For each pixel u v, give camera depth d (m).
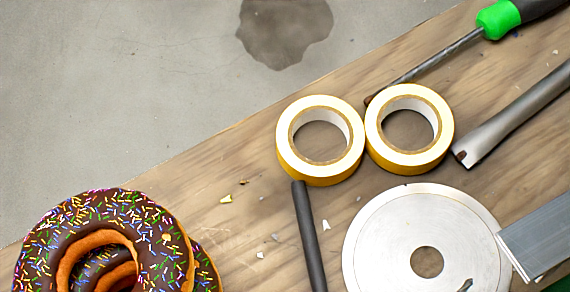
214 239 0.728
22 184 1.644
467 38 0.769
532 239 0.624
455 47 0.767
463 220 0.733
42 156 1.660
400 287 0.716
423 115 0.762
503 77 0.773
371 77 0.772
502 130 0.744
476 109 0.764
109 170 1.653
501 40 0.783
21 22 1.743
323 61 1.721
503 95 0.768
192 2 1.758
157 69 1.715
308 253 0.715
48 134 1.673
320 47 1.730
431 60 0.764
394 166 0.732
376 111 0.739
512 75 0.773
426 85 0.770
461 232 0.729
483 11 0.771
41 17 1.747
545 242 0.623
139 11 1.752
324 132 0.757
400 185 0.743
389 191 0.740
